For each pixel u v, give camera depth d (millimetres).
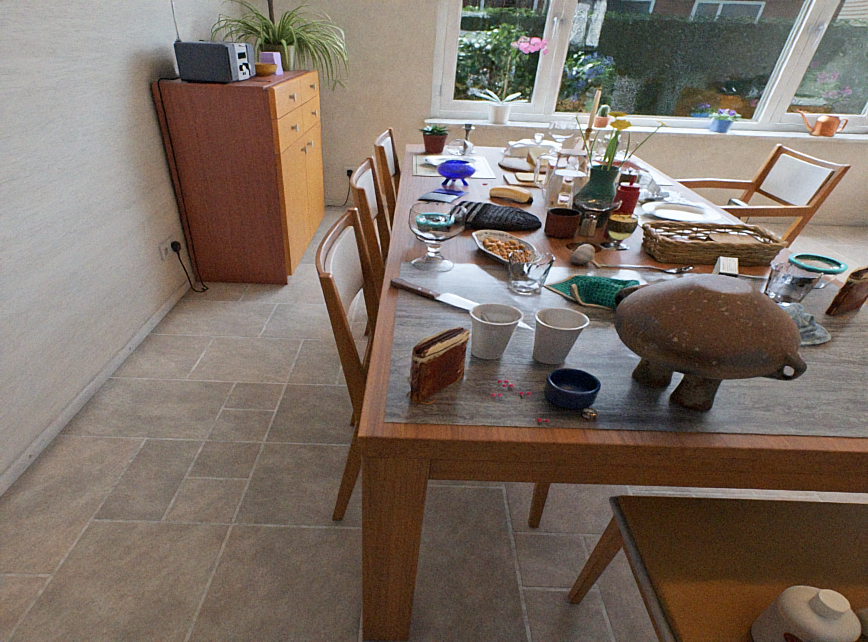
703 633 776
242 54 2235
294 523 1409
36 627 1151
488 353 906
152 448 1635
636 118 3555
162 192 2296
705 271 1303
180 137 2243
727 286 725
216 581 1255
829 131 3425
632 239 1489
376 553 929
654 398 835
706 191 3787
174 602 1207
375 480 802
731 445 746
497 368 894
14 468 1495
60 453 1602
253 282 2683
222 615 1185
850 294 1073
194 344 2167
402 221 1553
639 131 3415
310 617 1188
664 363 722
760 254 1317
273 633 1154
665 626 800
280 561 1308
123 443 1650
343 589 1249
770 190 2362
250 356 2105
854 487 821
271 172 2332
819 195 2067
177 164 2314
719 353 681
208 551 1325
